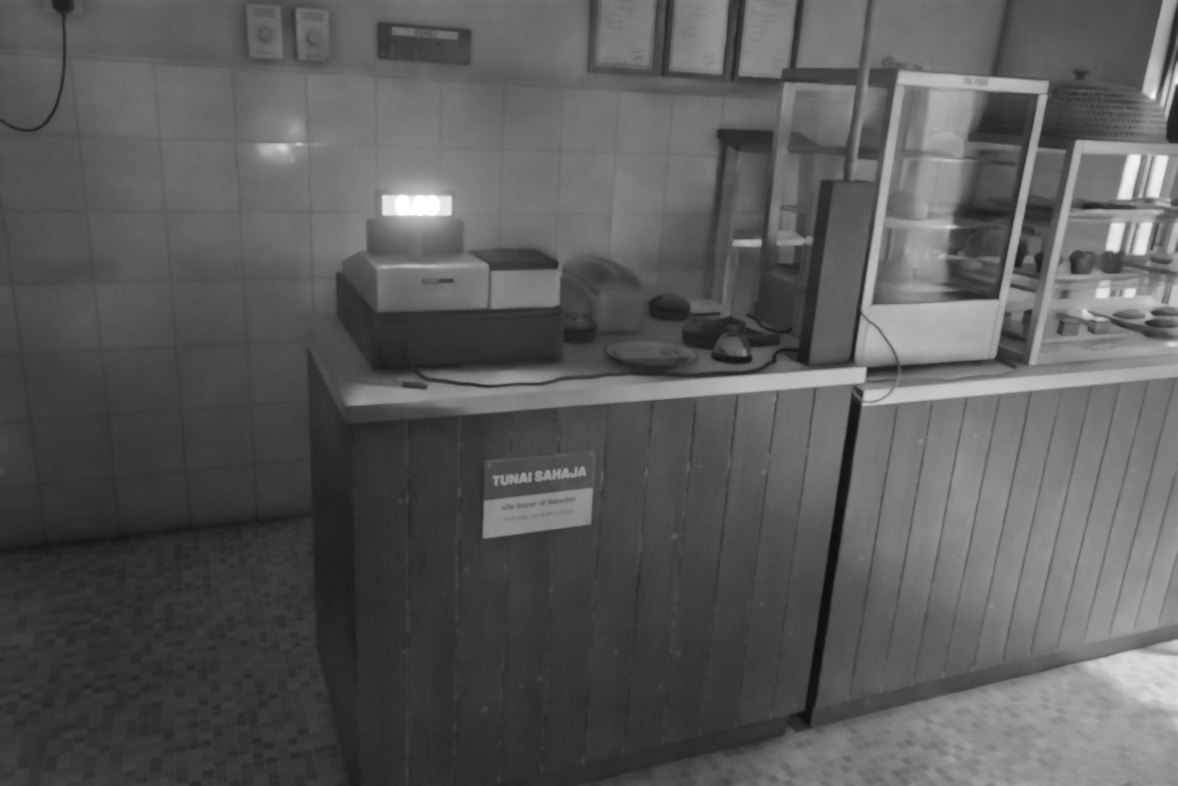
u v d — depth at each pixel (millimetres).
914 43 3490
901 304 2008
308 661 2355
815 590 2041
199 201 2718
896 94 1842
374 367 1656
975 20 3563
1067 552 2334
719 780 2027
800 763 2094
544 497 1703
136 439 2851
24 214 2562
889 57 2014
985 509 2171
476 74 2915
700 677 1989
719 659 1994
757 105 3313
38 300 2638
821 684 2138
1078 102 2104
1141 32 3116
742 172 3371
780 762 2093
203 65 2623
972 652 2310
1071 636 2445
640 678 1926
